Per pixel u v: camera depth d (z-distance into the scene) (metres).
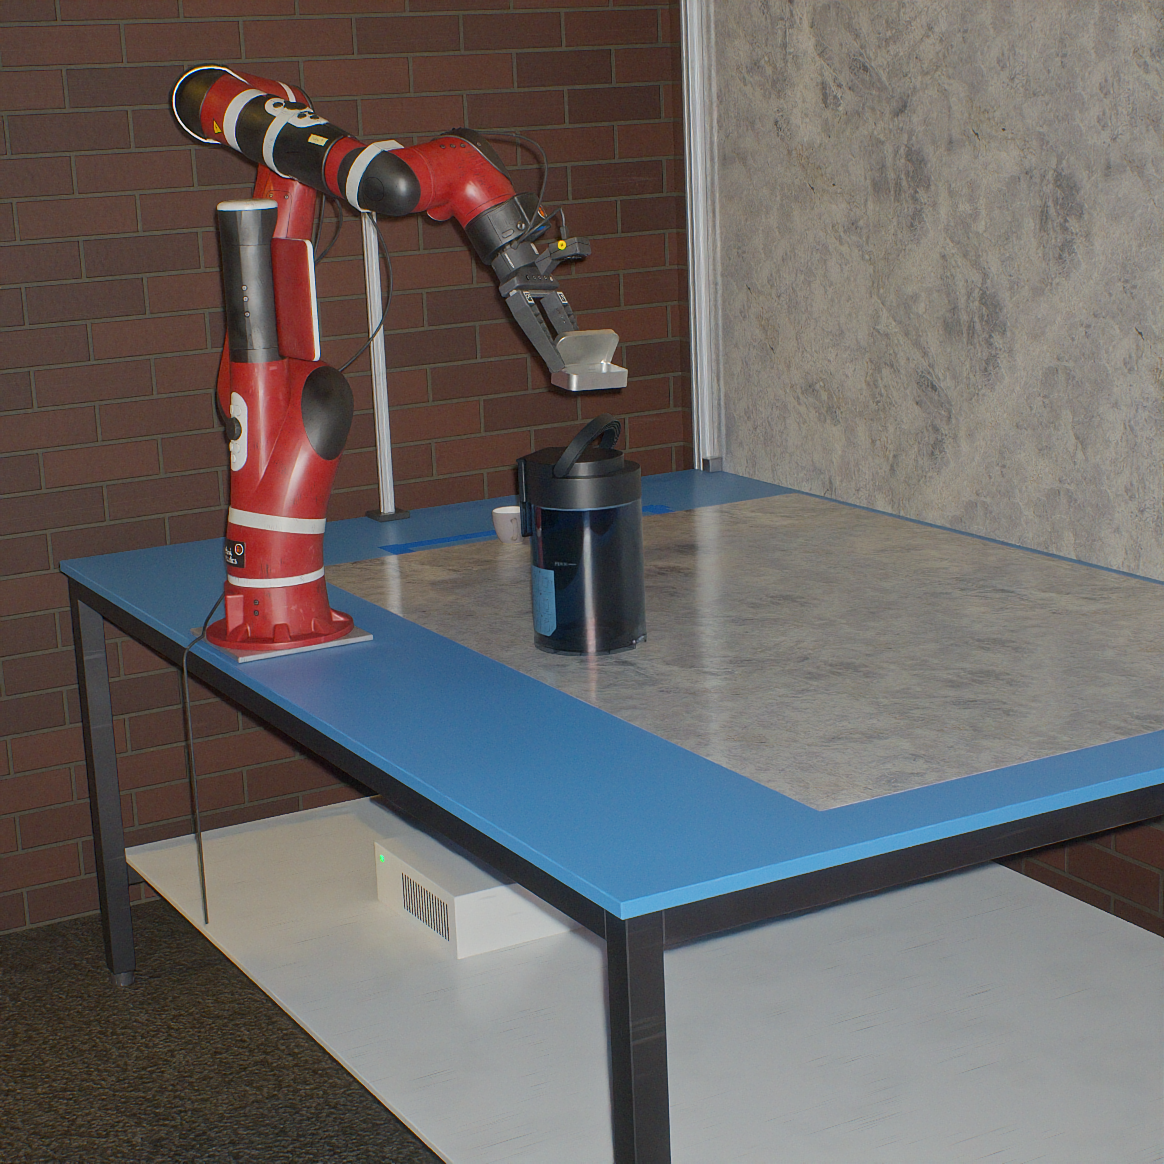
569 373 2.895
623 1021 2.121
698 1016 3.053
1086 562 3.355
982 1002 3.059
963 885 3.491
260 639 3.032
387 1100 2.845
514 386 4.414
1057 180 3.287
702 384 4.219
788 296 3.956
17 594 3.989
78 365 3.967
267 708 2.902
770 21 3.878
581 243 2.857
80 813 4.126
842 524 3.702
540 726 2.636
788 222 3.921
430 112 4.215
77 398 3.977
